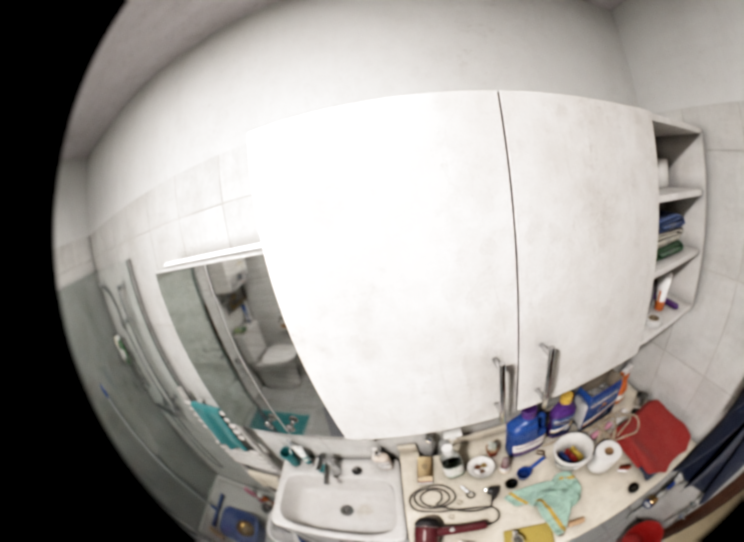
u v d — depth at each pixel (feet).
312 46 1.687
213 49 1.375
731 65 0.834
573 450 2.087
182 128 1.483
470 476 2.145
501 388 1.235
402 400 1.300
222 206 1.779
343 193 1.056
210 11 0.958
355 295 1.143
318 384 1.190
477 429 2.784
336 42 1.728
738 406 0.715
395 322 1.202
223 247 1.842
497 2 1.888
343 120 0.997
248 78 1.602
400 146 1.066
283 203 1.007
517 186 1.192
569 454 2.046
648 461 1.345
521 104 1.124
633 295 1.503
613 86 2.278
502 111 1.118
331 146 1.009
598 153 1.247
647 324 1.913
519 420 2.326
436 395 1.332
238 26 1.395
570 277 1.344
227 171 1.736
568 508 1.319
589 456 1.782
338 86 1.828
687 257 1.772
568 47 2.104
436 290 1.209
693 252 1.793
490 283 1.254
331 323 1.144
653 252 1.479
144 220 1.479
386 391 1.270
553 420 2.426
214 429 1.664
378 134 1.039
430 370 1.289
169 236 1.638
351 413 1.263
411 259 1.162
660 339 2.471
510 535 1.173
